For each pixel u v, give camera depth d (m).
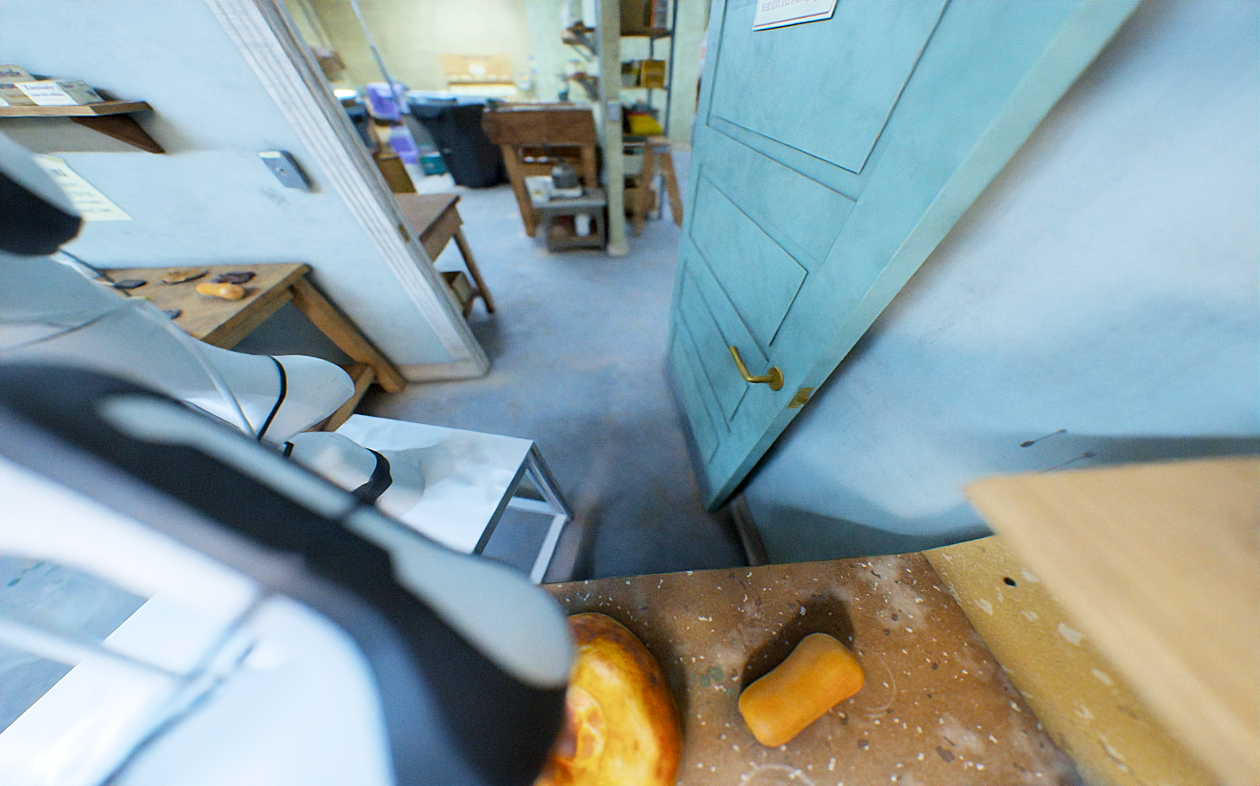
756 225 0.698
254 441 0.142
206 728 0.117
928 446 0.505
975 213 0.413
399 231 1.214
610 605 0.430
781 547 1.009
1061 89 0.260
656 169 3.450
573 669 0.145
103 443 0.101
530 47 6.543
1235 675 0.109
